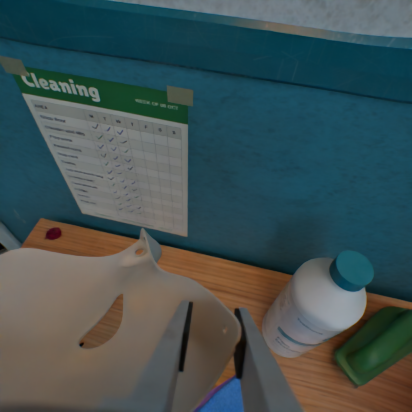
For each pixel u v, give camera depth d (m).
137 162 0.401
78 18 0.258
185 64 0.269
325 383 0.428
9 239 0.729
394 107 0.260
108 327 0.465
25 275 0.213
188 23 0.240
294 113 0.289
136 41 0.262
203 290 0.147
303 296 0.306
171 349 0.095
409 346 0.429
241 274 0.527
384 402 0.419
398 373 0.441
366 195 0.352
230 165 0.365
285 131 0.307
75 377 0.160
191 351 0.138
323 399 0.416
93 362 0.167
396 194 0.340
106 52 0.278
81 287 0.213
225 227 0.482
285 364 0.441
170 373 0.081
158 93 0.306
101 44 0.272
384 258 0.446
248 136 0.323
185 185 0.417
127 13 0.245
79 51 0.288
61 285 0.213
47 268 0.220
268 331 0.428
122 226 0.565
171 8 0.239
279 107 0.287
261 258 0.537
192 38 0.249
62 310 0.201
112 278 0.209
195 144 0.351
